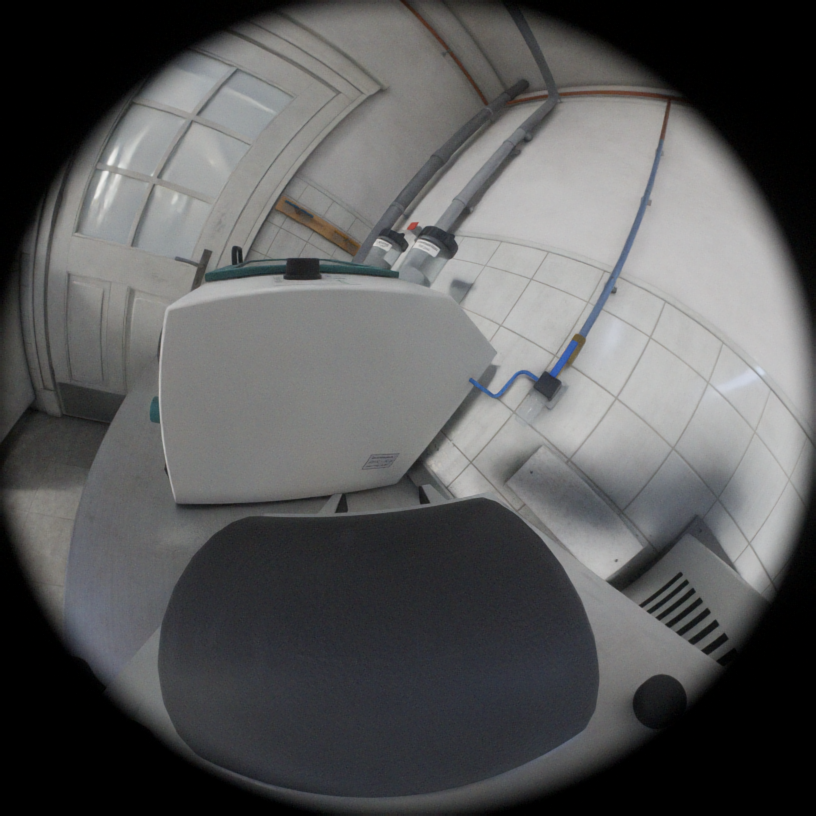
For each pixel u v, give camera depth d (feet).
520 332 1.341
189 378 0.363
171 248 1.360
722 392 0.349
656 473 0.634
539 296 1.254
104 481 0.285
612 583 0.623
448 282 1.847
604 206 0.822
